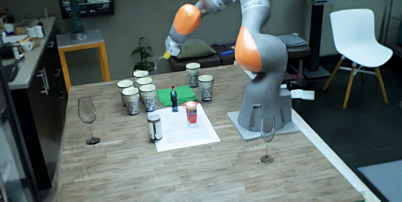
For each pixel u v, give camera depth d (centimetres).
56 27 413.0
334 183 158.6
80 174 172.1
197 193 157.1
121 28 427.7
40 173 281.5
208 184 161.8
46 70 328.7
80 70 437.7
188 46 412.5
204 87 224.1
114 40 431.6
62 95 389.8
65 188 163.9
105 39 429.1
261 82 189.8
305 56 431.9
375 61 385.7
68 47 335.2
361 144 338.7
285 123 199.4
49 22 386.8
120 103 232.8
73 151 188.8
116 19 422.6
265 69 185.1
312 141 187.3
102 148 189.9
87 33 362.7
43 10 403.2
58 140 337.6
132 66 448.5
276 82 187.9
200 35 450.1
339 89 437.3
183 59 413.9
